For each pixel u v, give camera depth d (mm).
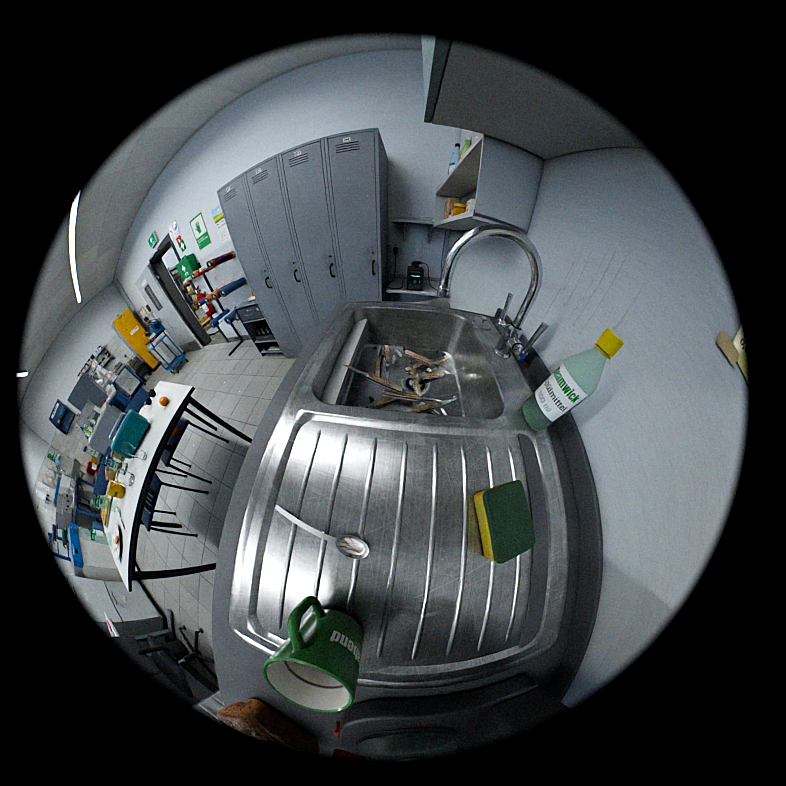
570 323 187
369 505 178
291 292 1049
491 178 140
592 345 144
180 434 645
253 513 153
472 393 386
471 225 397
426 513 169
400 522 163
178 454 940
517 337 278
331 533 155
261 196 411
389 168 511
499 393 274
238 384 1509
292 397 268
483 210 221
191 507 682
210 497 781
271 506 166
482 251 498
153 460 285
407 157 421
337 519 166
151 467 268
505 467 195
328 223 640
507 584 95
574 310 170
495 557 105
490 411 296
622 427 87
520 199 156
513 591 85
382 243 802
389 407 433
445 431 233
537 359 284
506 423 231
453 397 440
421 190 639
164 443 372
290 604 89
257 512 155
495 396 286
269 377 1548
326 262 861
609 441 107
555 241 154
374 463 211
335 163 327
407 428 238
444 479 194
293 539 144
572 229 98
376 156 303
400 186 631
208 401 1368
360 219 624
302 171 340
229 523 138
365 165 349
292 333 1408
